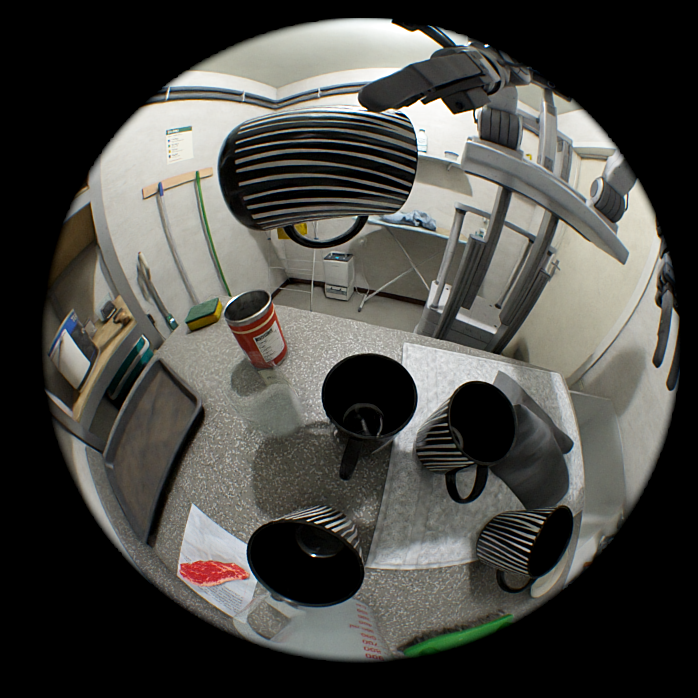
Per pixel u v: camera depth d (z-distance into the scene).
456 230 0.602
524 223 0.967
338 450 0.203
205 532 0.083
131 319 0.208
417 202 1.226
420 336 0.345
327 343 0.322
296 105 0.616
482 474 0.102
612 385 0.235
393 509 0.149
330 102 0.611
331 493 0.164
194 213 0.683
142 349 0.410
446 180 1.005
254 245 1.404
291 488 0.163
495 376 0.280
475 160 0.198
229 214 0.982
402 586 0.071
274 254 1.739
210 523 0.097
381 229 1.496
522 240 1.082
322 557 0.099
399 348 0.322
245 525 0.114
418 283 1.793
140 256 0.384
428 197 1.165
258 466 0.174
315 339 0.328
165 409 0.188
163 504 0.079
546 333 0.904
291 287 2.103
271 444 0.198
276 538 0.088
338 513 0.126
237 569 0.056
